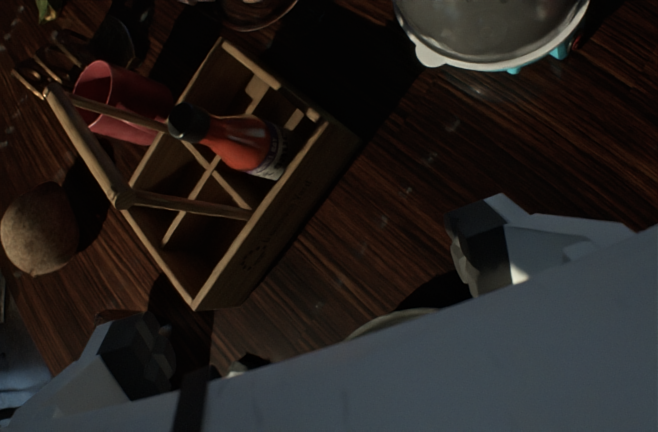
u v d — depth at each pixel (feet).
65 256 1.953
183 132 1.087
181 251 1.638
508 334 0.180
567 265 0.209
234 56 1.455
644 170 1.099
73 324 2.087
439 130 1.370
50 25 2.502
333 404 0.177
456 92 1.355
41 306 2.239
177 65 1.898
